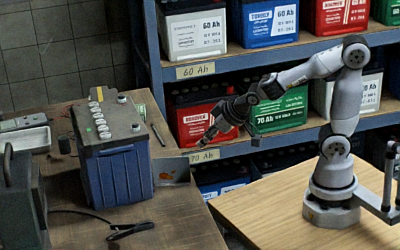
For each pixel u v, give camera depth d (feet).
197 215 5.623
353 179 5.398
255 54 8.424
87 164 5.533
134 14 9.147
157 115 7.244
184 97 8.772
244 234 5.421
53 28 9.117
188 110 8.682
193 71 8.311
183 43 8.243
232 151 9.014
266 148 9.134
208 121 8.833
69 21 9.129
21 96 9.450
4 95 9.379
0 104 9.425
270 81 4.979
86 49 9.376
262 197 5.846
